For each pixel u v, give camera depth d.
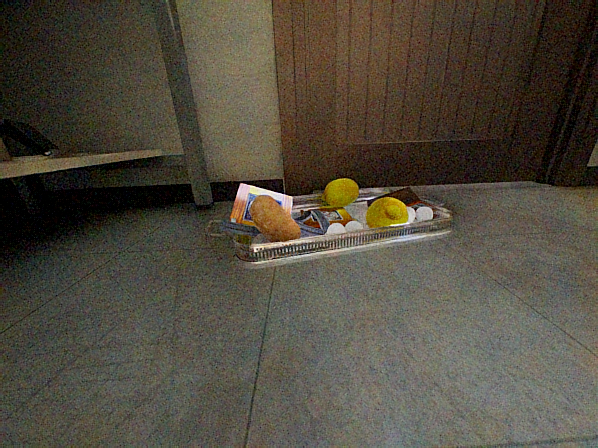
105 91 0.619
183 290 0.306
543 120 0.717
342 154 0.747
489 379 0.179
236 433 0.154
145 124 0.653
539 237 0.406
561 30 0.628
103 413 0.168
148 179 0.712
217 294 0.295
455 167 0.769
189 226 0.536
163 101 0.632
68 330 0.246
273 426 0.157
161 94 0.625
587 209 0.529
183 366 0.202
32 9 0.548
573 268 0.313
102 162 0.415
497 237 0.413
